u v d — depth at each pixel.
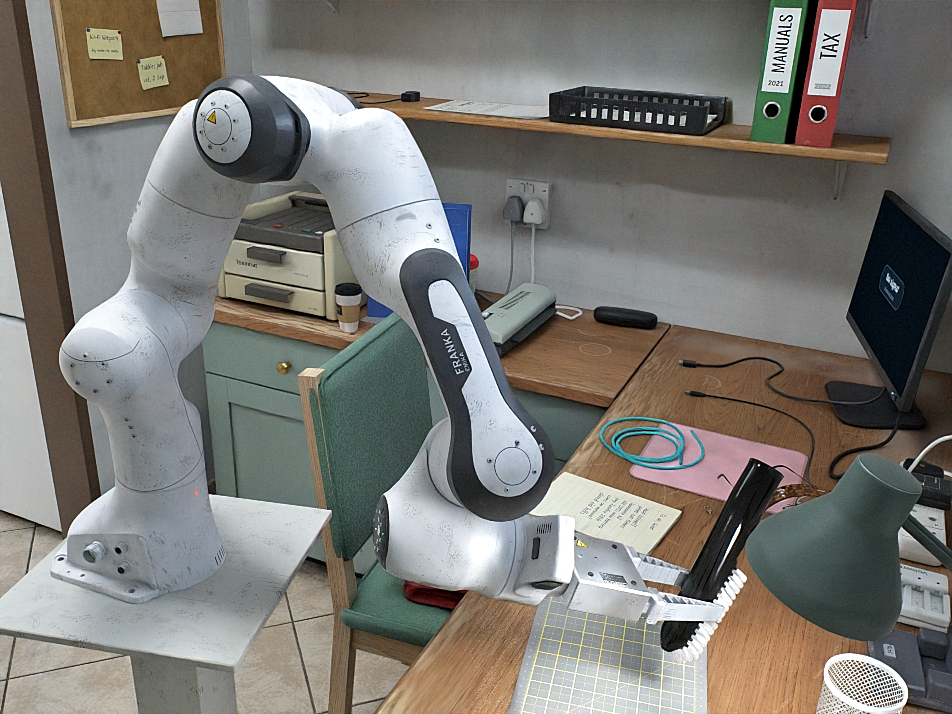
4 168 1.975
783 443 1.629
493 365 0.797
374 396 1.569
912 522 0.691
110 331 0.948
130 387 0.964
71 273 2.070
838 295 2.032
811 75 1.674
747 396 1.818
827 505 0.689
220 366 2.265
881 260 1.780
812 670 1.075
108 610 1.092
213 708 1.255
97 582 1.128
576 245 2.267
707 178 2.069
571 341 2.076
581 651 1.088
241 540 1.239
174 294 1.051
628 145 2.123
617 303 2.272
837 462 1.568
